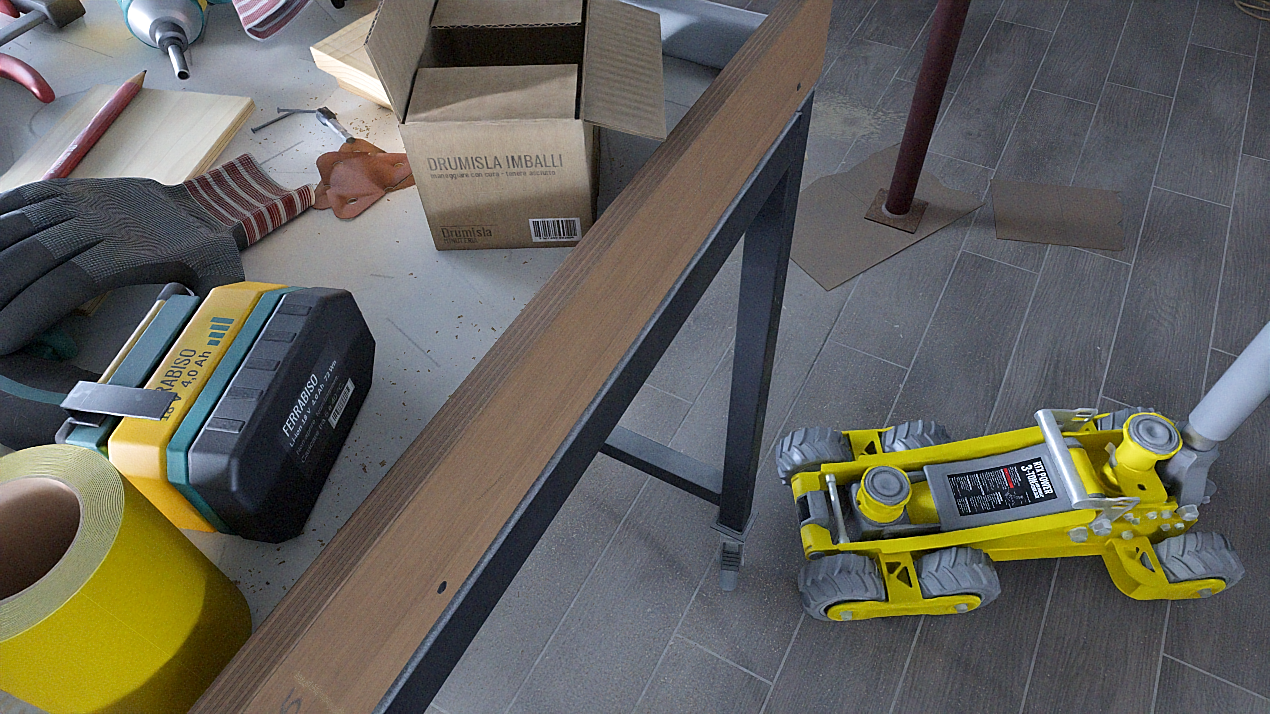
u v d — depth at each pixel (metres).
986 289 1.805
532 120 0.464
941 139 2.133
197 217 0.540
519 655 1.338
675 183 0.510
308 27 0.721
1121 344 1.700
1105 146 2.097
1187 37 2.393
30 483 0.308
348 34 0.644
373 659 0.386
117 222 0.483
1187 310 1.752
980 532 1.292
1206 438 1.217
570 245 0.539
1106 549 1.371
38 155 0.602
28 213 0.453
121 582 0.295
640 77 0.511
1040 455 1.347
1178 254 1.855
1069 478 1.241
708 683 1.303
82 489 0.302
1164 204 1.958
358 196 0.574
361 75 0.613
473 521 0.428
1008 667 1.305
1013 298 1.787
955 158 2.086
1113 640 1.327
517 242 0.536
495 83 0.483
